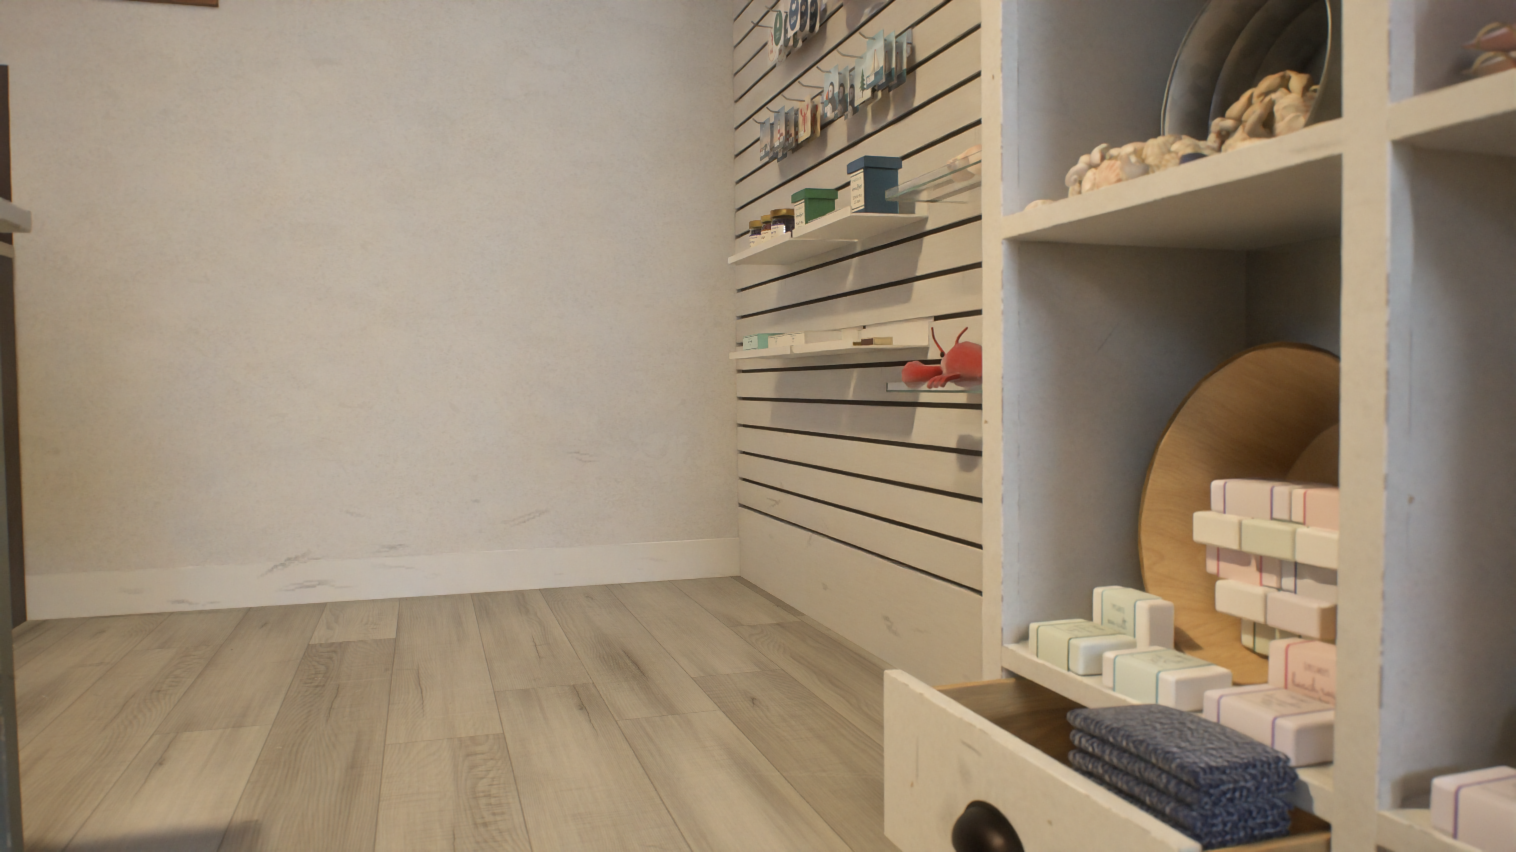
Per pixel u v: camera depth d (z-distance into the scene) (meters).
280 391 2.691
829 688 1.921
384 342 2.762
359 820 1.346
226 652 2.213
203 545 2.650
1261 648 0.943
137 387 2.591
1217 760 0.672
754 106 2.833
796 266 2.546
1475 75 0.614
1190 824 0.661
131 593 2.592
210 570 2.644
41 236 2.515
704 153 3.000
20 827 1.085
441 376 2.809
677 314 2.995
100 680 2.000
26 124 2.496
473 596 2.796
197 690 1.932
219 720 1.756
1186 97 1.038
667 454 3.002
